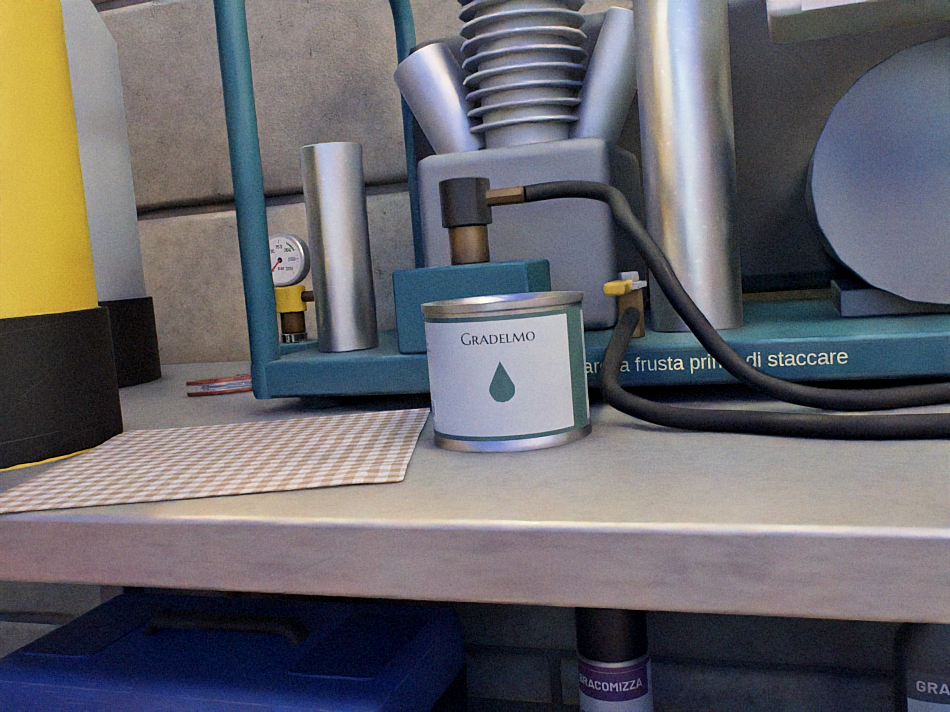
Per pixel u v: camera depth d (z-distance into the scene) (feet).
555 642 3.557
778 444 1.518
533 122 2.488
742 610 1.119
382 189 3.593
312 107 3.609
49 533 1.445
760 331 2.045
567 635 3.538
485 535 1.212
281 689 2.416
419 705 2.542
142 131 3.867
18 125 1.866
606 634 2.659
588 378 2.014
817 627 3.236
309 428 2.016
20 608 4.428
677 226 2.135
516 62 2.478
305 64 3.596
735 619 3.323
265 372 2.270
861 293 2.186
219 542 1.346
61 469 1.777
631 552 1.152
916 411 1.694
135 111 3.866
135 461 1.796
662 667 3.459
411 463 1.599
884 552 1.058
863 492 1.205
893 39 2.637
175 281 3.921
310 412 2.270
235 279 3.827
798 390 1.764
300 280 3.231
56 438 1.905
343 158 2.330
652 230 2.192
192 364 3.833
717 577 1.122
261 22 3.633
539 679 3.617
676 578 1.138
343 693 2.365
